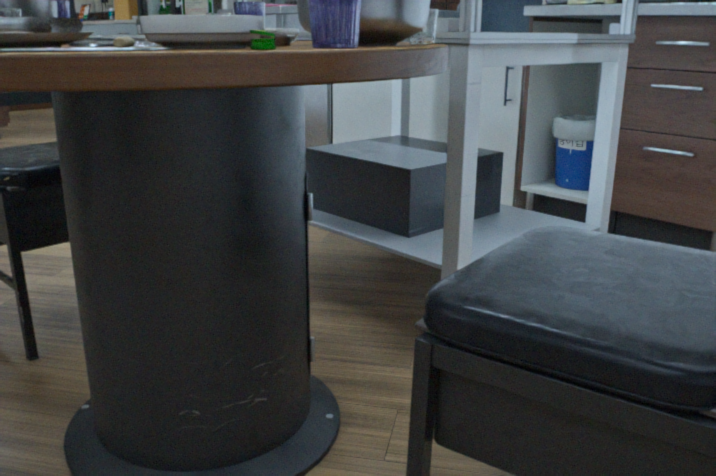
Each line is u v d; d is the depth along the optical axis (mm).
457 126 1363
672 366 611
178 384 1074
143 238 1001
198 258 1018
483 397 762
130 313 1045
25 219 1518
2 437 1270
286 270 1127
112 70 694
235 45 814
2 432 1286
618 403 644
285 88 1046
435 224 1793
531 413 729
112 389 1112
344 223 1863
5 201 1464
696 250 925
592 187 1838
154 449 1115
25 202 1510
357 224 1854
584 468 706
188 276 1022
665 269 852
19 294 1524
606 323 690
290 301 1153
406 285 2056
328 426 1287
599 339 656
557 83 2730
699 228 2195
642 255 904
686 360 613
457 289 782
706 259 886
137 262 1014
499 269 846
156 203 983
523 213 1973
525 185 2727
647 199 2309
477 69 1334
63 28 824
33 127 5428
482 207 1919
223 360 1080
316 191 1986
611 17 2504
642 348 637
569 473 718
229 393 1101
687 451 634
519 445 748
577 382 668
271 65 738
